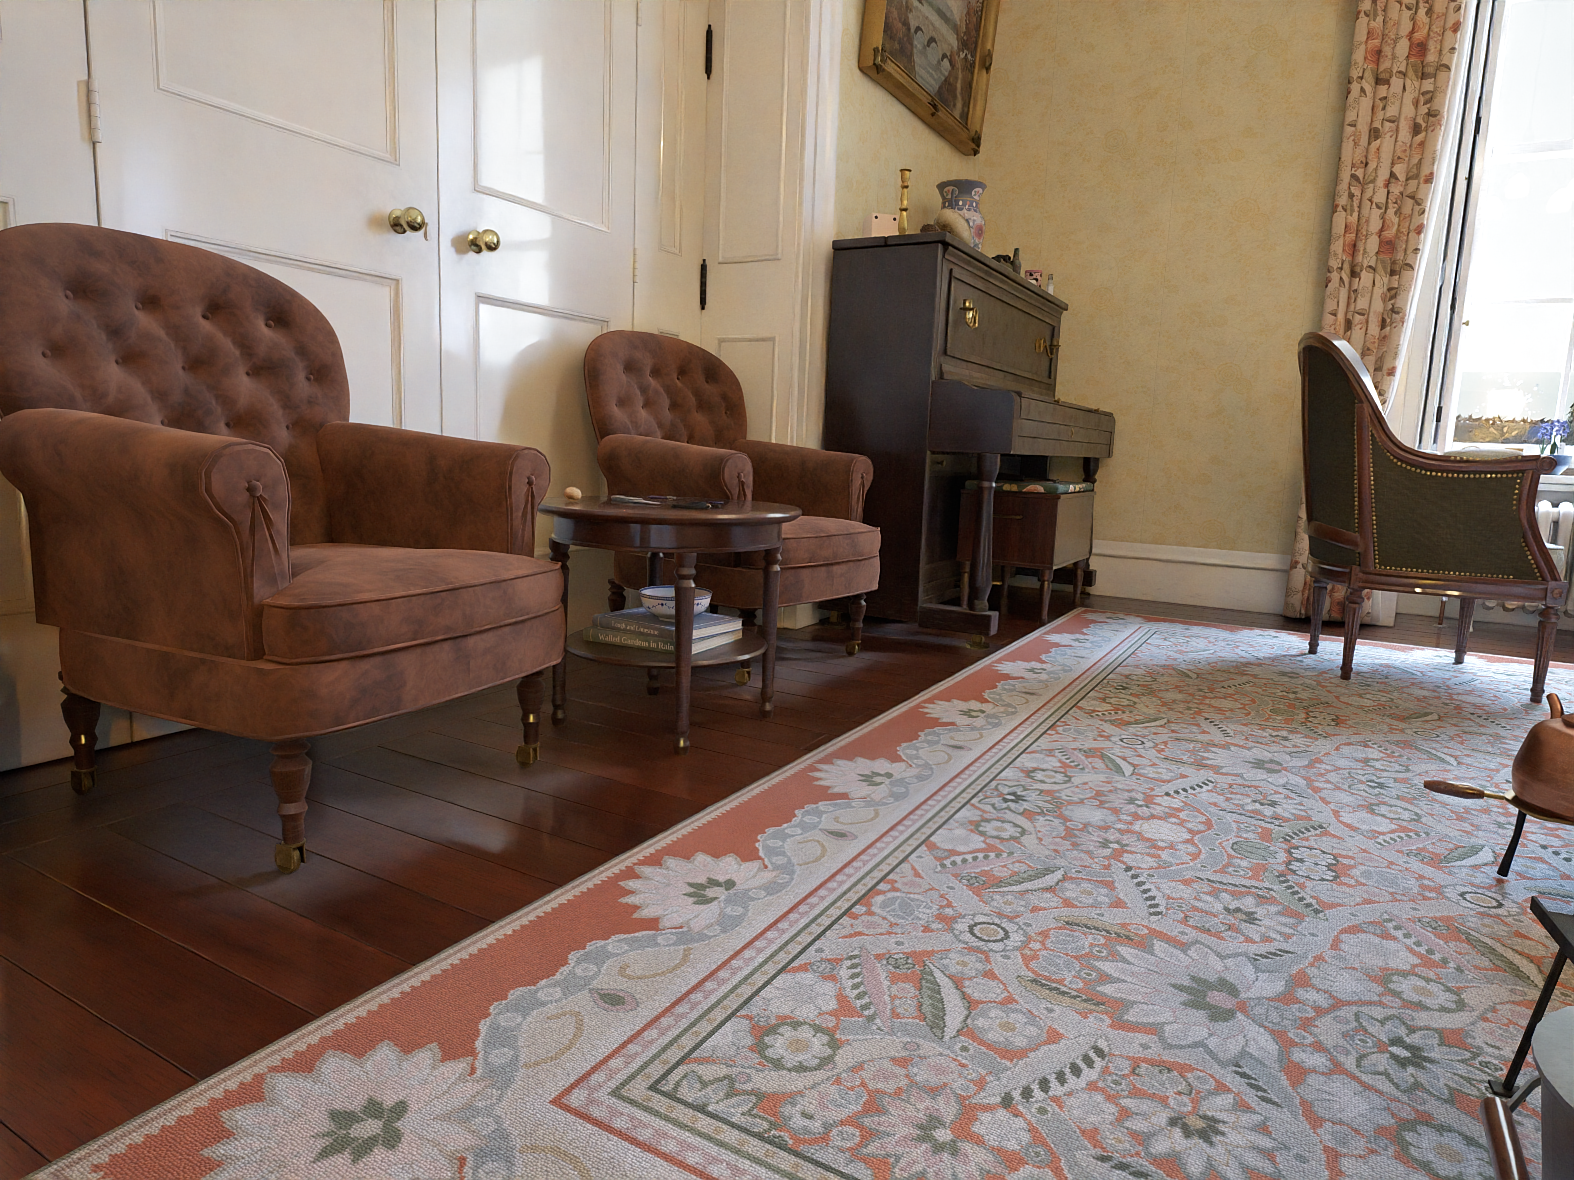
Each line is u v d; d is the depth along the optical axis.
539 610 1.588
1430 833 1.577
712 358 2.917
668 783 1.685
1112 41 3.951
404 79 2.117
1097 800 1.669
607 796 1.613
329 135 1.989
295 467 1.747
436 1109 0.845
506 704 2.138
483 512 1.667
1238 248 3.804
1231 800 1.695
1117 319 4.058
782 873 1.337
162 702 1.268
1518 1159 0.586
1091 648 2.990
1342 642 3.259
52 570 1.366
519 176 2.449
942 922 1.216
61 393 1.394
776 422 3.077
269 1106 0.841
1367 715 2.312
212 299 1.661
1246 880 1.373
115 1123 0.821
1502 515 2.448
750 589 2.282
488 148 2.354
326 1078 0.880
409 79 2.128
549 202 2.548
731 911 1.223
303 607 1.200
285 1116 0.830
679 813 1.552
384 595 1.280
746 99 3.006
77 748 1.501
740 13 2.984
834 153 3.038
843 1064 0.929
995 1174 0.795
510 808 1.545
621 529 1.770
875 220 3.011
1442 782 1.432
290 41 1.902
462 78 2.252
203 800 1.528
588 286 2.693
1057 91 4.079
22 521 1.594
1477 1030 1.026
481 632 1.465
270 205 1.889
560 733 1.945
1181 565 4.014
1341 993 1.088
